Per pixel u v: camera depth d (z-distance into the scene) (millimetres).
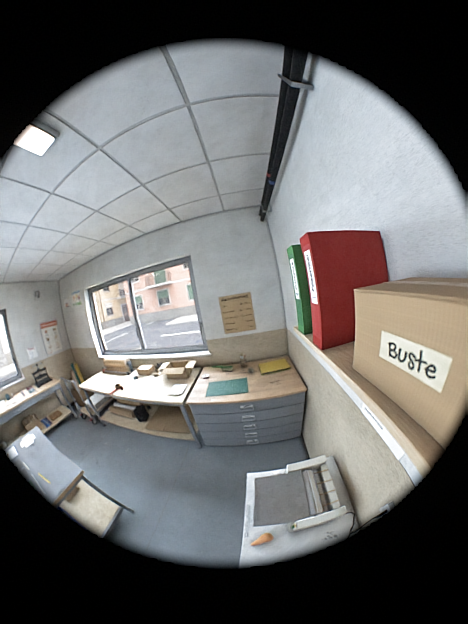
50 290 2289
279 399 1355
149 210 1545
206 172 1124
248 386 1594
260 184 1421
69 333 2655
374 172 229
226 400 1413
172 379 1979
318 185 587
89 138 350
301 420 1358
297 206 936
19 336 1294
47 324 2113
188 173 1089
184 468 1208
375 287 207
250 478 620
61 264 1892
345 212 476
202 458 1379
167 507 603
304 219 900
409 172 106
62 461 346
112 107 223
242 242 2042
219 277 2125
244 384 1643
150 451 1447
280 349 2135
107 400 2371
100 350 2657
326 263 362
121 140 501
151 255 2199
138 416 1871
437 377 50
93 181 738
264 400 1372
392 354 144
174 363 2198
